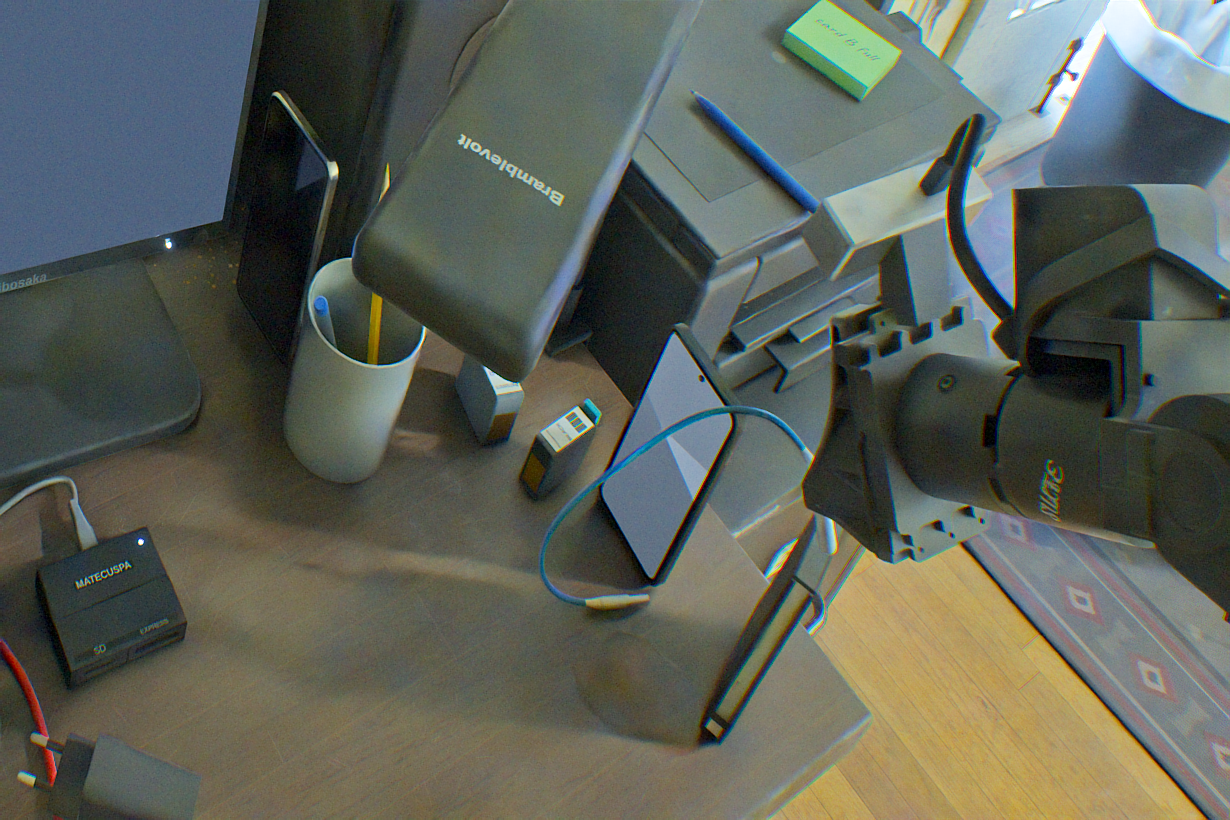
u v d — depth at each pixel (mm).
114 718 748
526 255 349
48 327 907
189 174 866
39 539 816
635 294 995
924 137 1054
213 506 853
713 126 1015
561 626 838
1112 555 1975
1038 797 1689
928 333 625
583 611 848
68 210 835
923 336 627
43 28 744
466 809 748
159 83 808
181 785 639
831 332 645
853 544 1263
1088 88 2462
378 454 876
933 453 595
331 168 836
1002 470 560
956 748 1717
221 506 854
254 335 956
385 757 760
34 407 860
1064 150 2515
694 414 750
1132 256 502
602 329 1034
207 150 861
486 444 925
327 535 853
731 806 776
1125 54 2346
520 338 331
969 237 2428
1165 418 482
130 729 745
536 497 897
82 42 762
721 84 1054
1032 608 1883
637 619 851
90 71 778
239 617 804
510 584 852
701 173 974
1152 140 2356
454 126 378
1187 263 495
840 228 603
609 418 961
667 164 975
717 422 791
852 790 1652
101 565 792
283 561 835
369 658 800
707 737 803
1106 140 2421
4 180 796
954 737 1727
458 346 342
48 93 773
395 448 909
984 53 2410
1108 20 2398
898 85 1097
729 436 781
